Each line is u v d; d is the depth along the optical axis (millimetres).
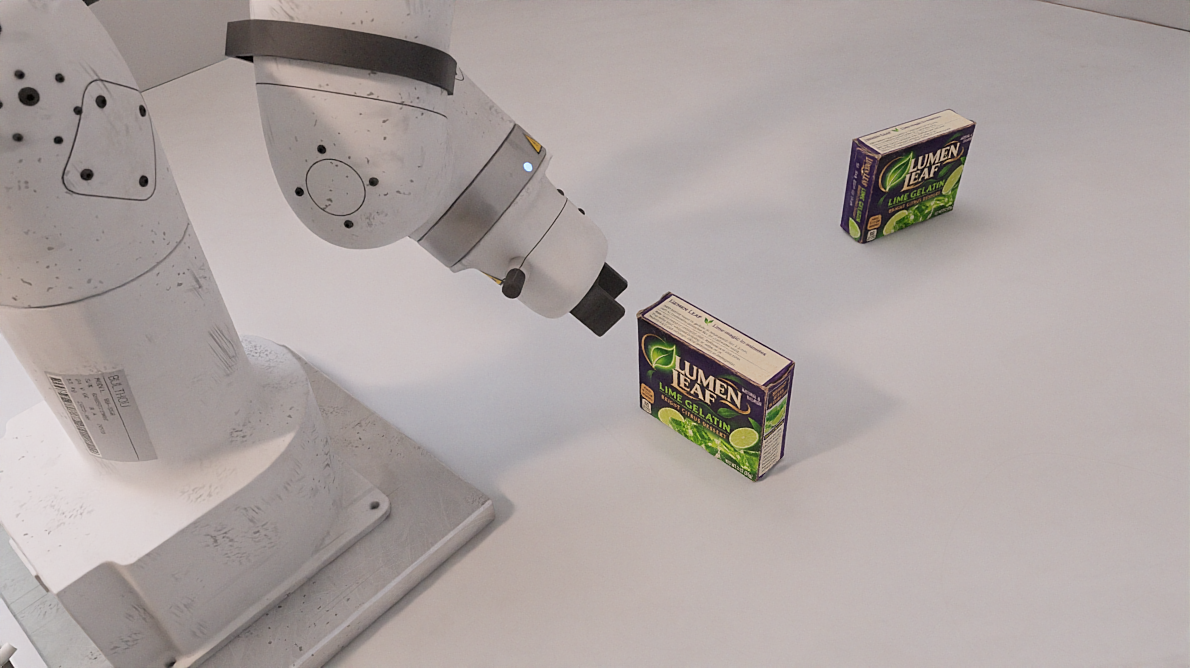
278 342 587
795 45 892
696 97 818
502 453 502
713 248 639
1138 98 770
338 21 320
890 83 818
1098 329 551
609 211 683
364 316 602
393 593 425
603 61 889
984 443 487
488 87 859
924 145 598
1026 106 770
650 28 945
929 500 461
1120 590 416
